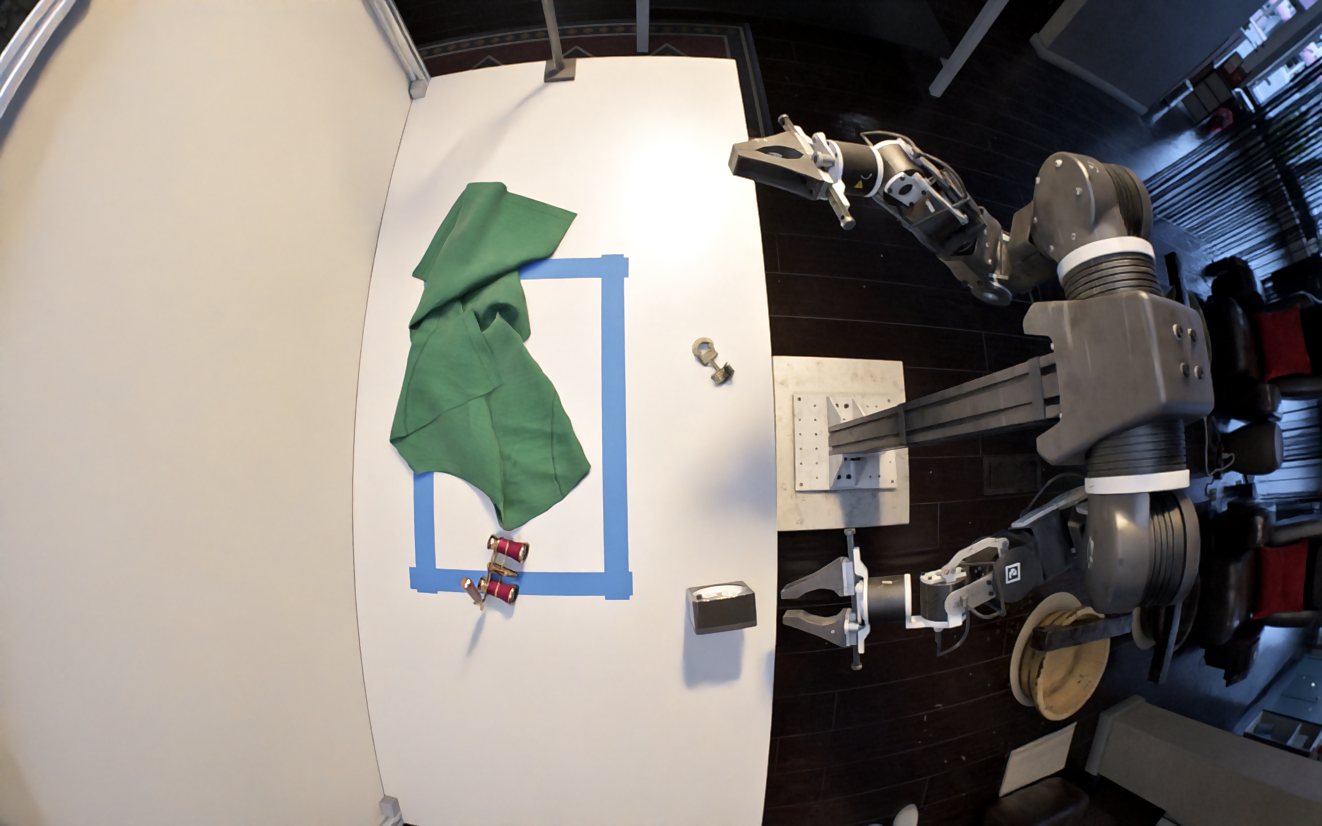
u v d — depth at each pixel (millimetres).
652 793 605
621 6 1681
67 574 180
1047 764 1236
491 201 692
